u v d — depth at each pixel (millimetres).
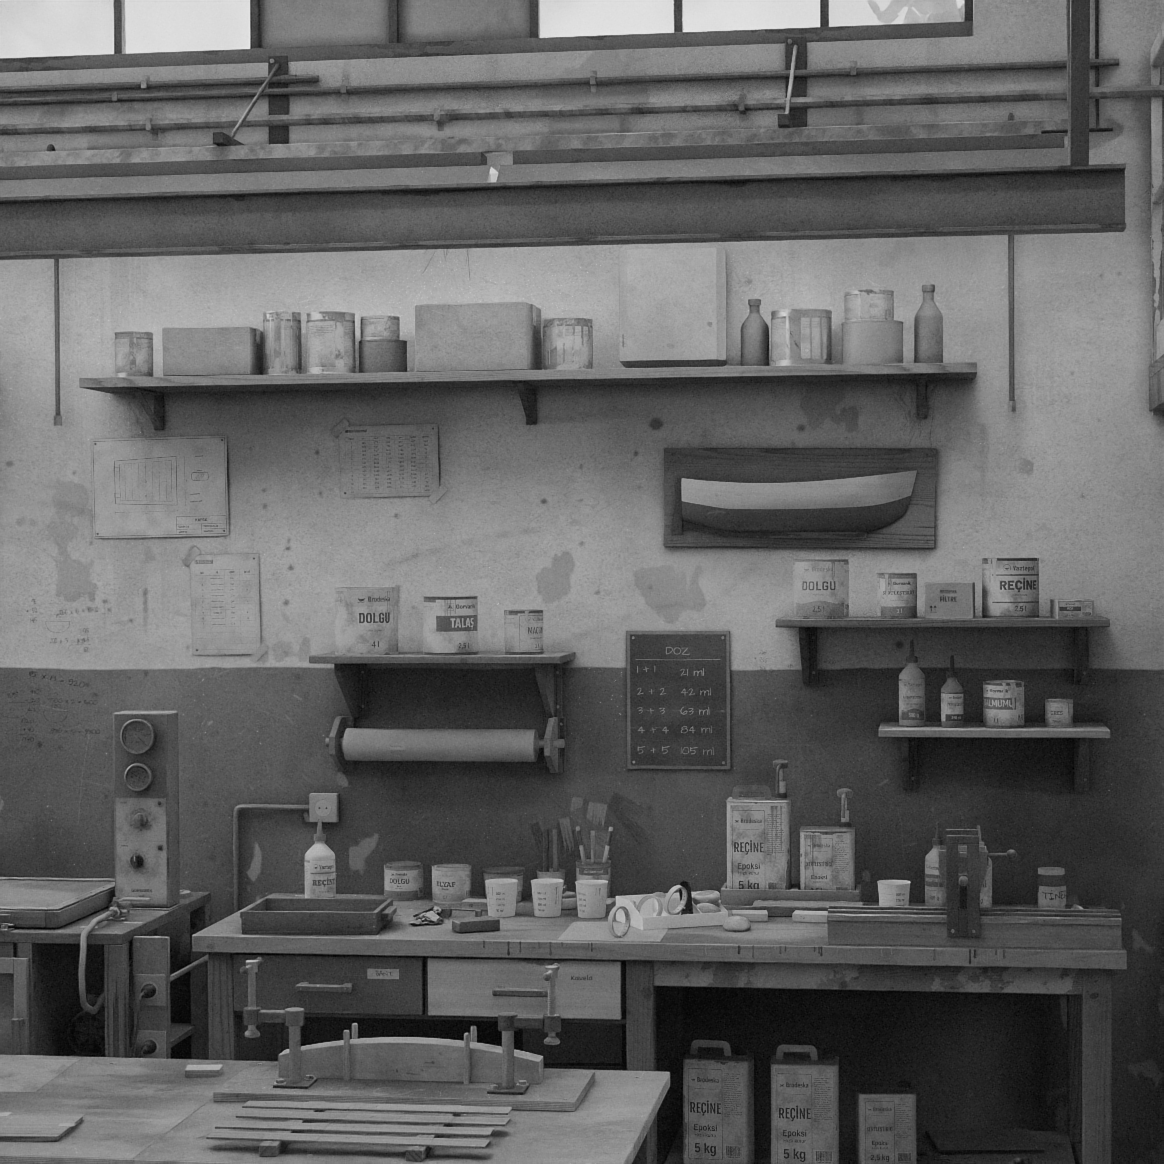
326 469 7016
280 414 7034
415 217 5465
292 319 6851
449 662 6672
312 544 7025
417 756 6849
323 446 7016
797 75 6776
